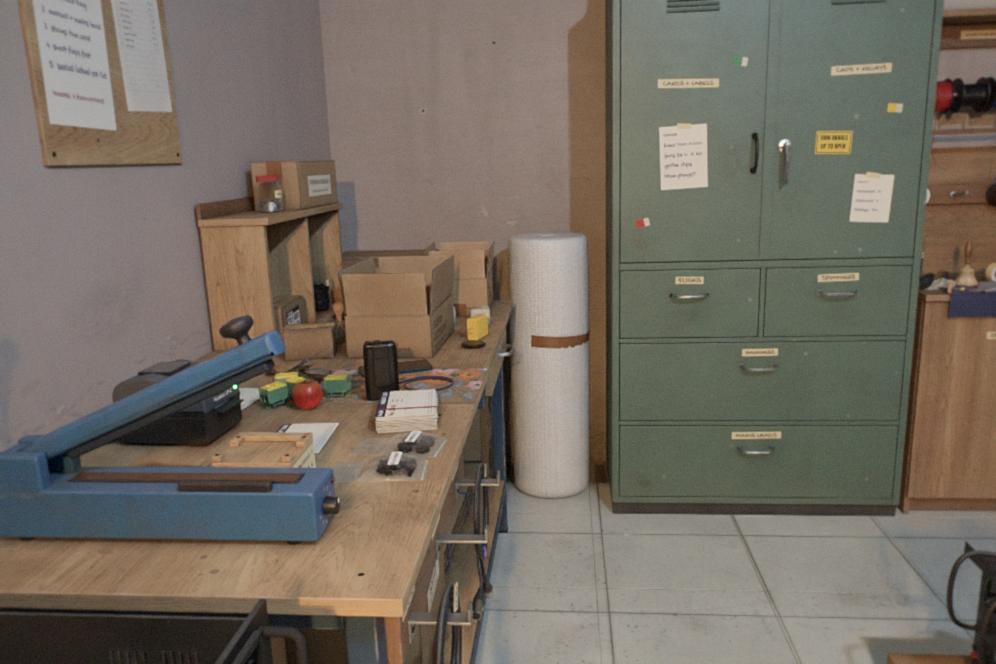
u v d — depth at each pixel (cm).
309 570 94.9
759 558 260.1
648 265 272.4
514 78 309.4
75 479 105.4
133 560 98.8
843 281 267.5
